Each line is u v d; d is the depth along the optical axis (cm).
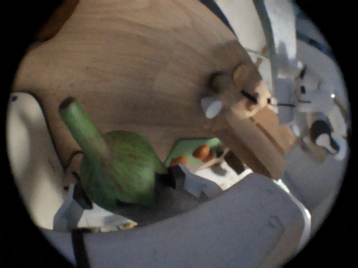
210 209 5.2
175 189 9.0
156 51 15.6
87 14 6.1
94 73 13.0
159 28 12.9
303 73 36.2
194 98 26.7
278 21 18.9
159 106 23.6
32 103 6.6
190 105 27.7
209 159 50.8
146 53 15.1
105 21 8.5
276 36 24.7
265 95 46.8
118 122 21.1
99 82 14.4
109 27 9.5
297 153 126.6
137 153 6.4
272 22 19.1
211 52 19.8
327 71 44.5
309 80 33.7
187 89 24.0
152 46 14.7
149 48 14.8
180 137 34.7
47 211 5.5
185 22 13.6
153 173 6.7
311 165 98.3
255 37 109.7
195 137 38.9
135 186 5.5
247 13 76.7
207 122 36.3
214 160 70.3
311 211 64.9
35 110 7.3
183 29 14.4
